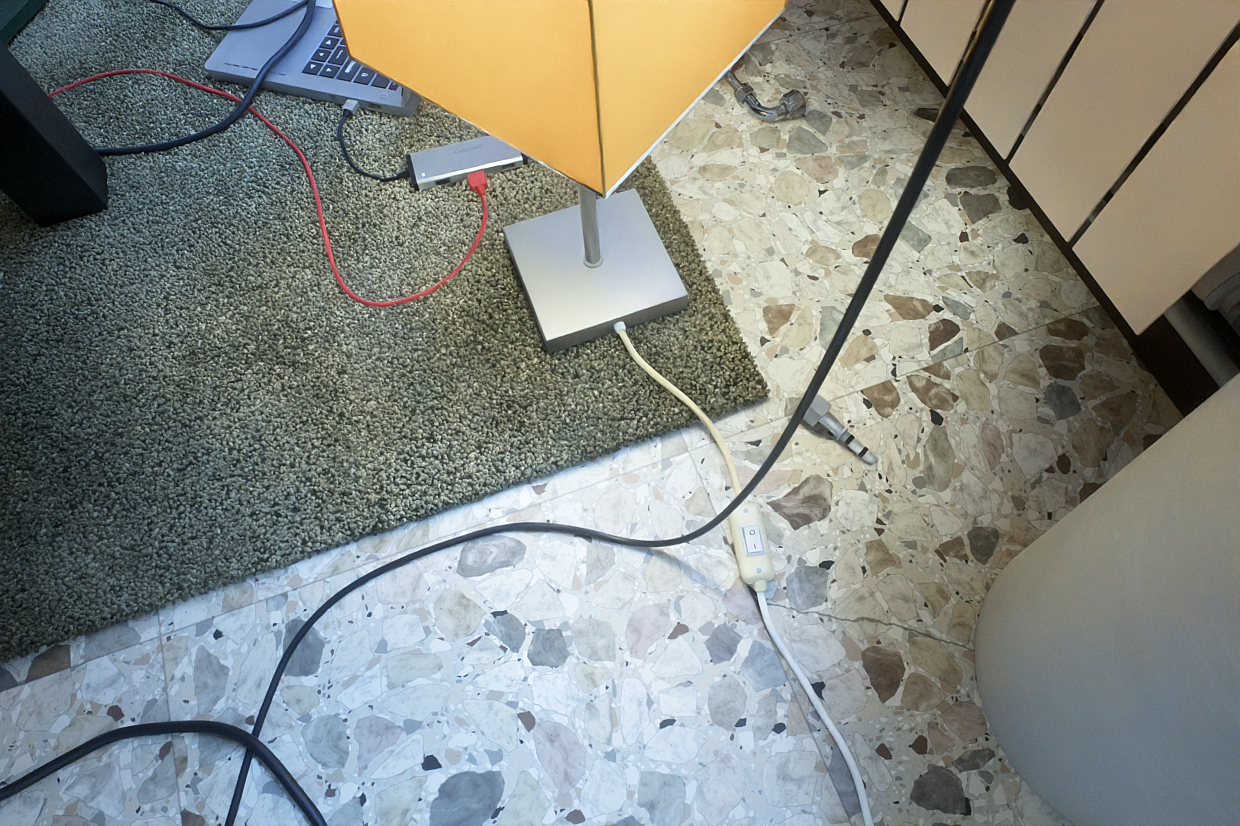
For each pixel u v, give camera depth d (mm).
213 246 644
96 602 514
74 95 719
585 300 597
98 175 658
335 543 535
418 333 607
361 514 542
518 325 610
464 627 520
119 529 536
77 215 652
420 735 490
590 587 533
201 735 488
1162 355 593
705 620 523
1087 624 358
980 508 559
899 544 547
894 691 504
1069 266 655
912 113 732
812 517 556
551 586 533
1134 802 361
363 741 488
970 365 611
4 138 572
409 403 578
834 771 483
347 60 722
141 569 521
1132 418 592
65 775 477
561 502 559
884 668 510
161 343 602
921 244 663
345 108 698
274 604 525
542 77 333
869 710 499
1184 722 296
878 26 786
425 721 494
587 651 514
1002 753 487
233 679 504
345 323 609
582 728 493
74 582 518
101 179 662
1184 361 575
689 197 683
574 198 668
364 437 568
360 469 554
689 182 691
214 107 711
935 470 572
